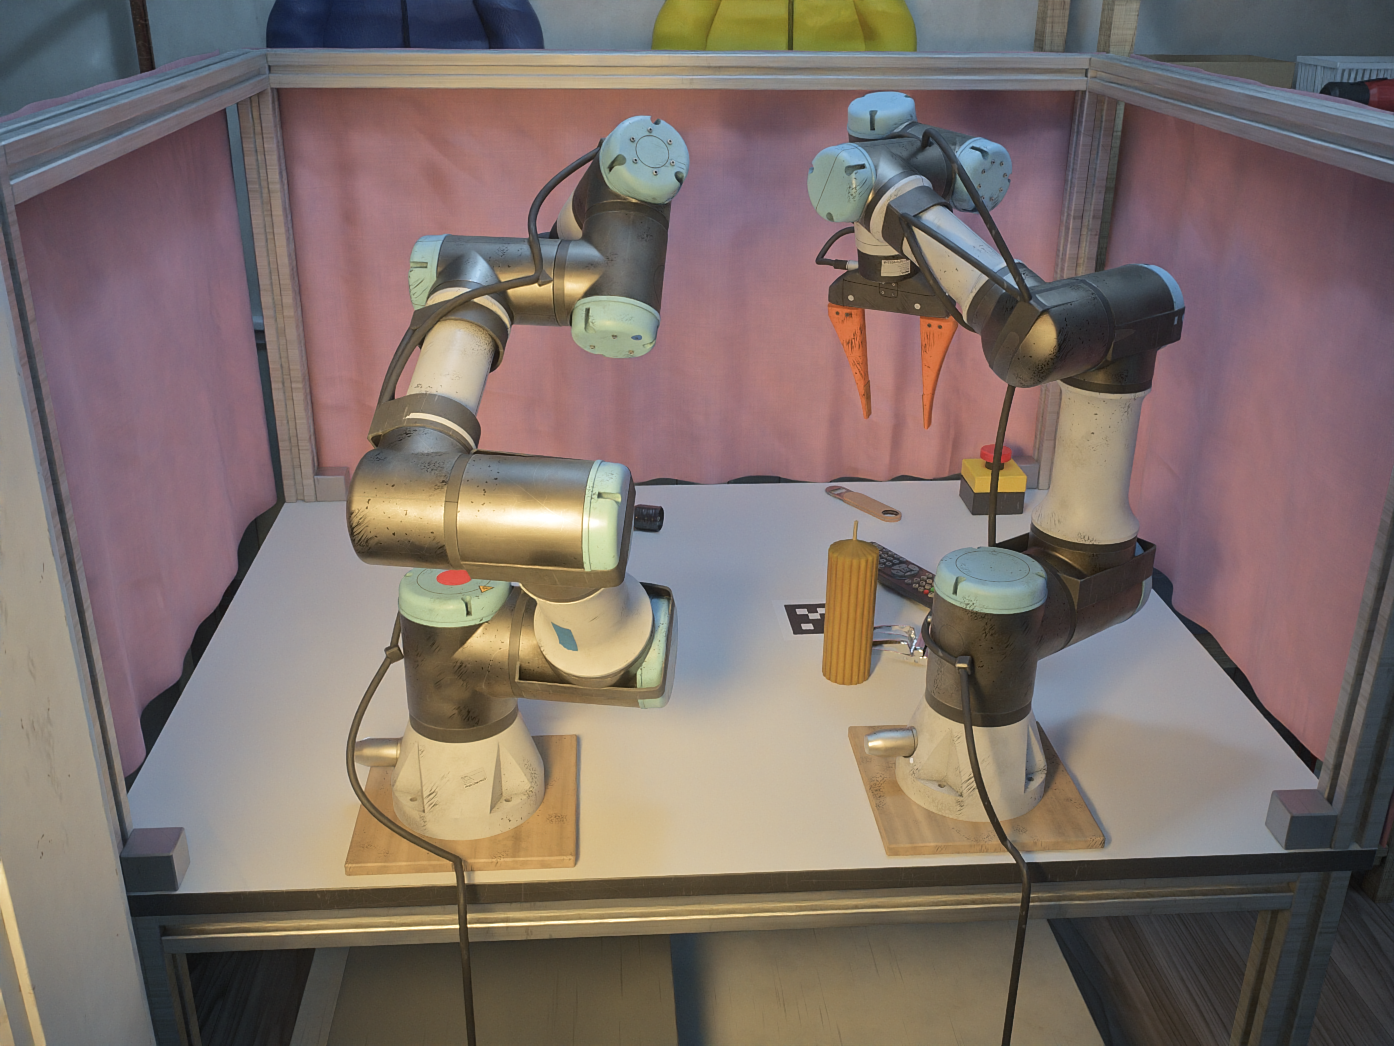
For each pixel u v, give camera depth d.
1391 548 1.020
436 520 0.819
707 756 1.221
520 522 0.812
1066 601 1.104
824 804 1.155
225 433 1.581
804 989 1.780
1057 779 1.172
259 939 1.074
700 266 1.718
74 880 0.701
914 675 1.360
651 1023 1.438
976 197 0.987
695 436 1.811
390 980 1.493
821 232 1.711
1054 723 1.279
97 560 1.114
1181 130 1.498
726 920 1.100
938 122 1.679
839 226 1.709
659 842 1.104
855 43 1.937
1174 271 1.504
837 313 1.367
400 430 0.859
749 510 1.749
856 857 1.088
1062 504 1.128
